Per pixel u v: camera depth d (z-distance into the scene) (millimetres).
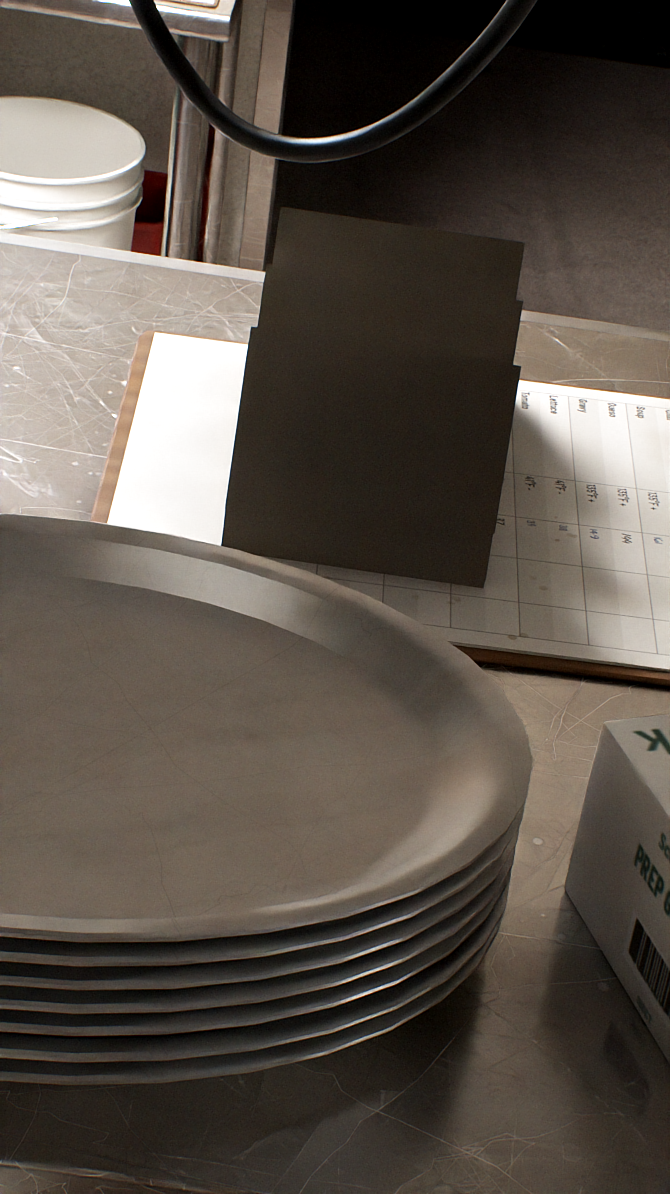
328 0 5757
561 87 5454
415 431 849
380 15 5688
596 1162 636
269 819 656
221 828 650
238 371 989
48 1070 616
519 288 4496
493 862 646
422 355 845
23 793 652
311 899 610
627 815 681
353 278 891
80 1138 619
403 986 648
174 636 727
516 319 893
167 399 960
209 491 902
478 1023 675
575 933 714
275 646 729
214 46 3546
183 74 1000
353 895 613
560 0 5965
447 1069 658
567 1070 664
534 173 4994
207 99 998
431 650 716
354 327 894
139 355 993
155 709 693
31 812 645
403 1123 638
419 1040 666
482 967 696
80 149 3418
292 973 622
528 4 911
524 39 5674
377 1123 637
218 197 3679
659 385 1038
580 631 851
